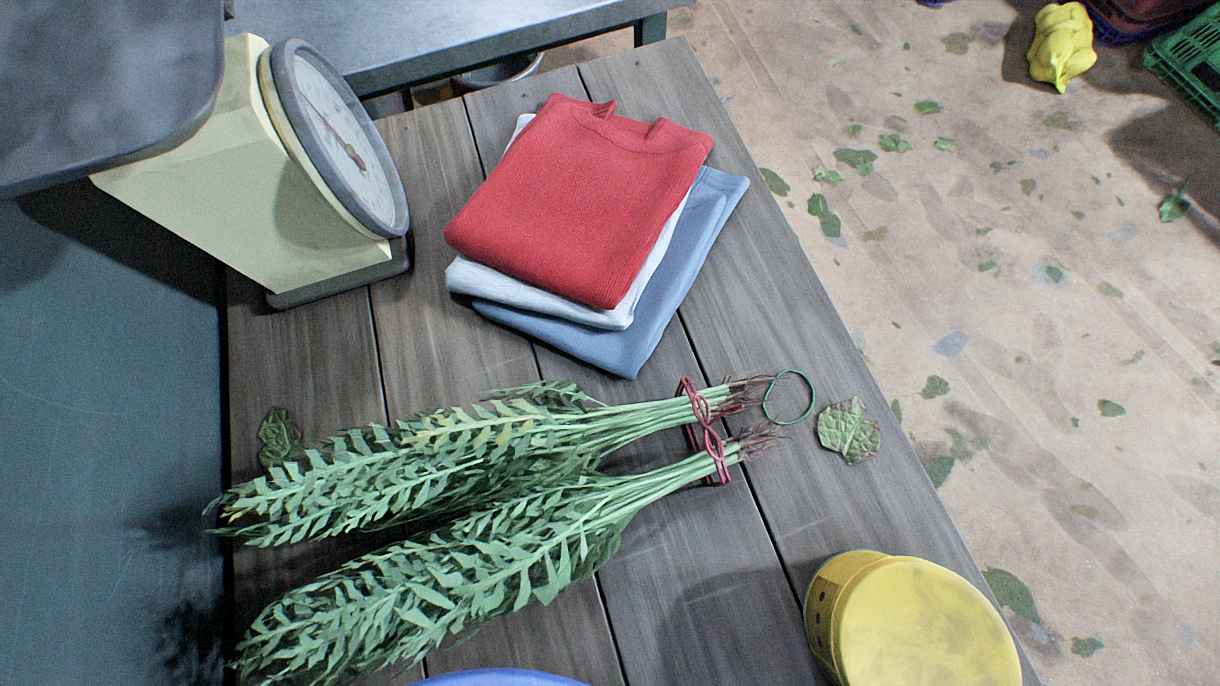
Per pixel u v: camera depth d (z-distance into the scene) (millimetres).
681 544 316
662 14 573
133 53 219
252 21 525
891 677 235
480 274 365
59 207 302
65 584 243
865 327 1186
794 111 1446
